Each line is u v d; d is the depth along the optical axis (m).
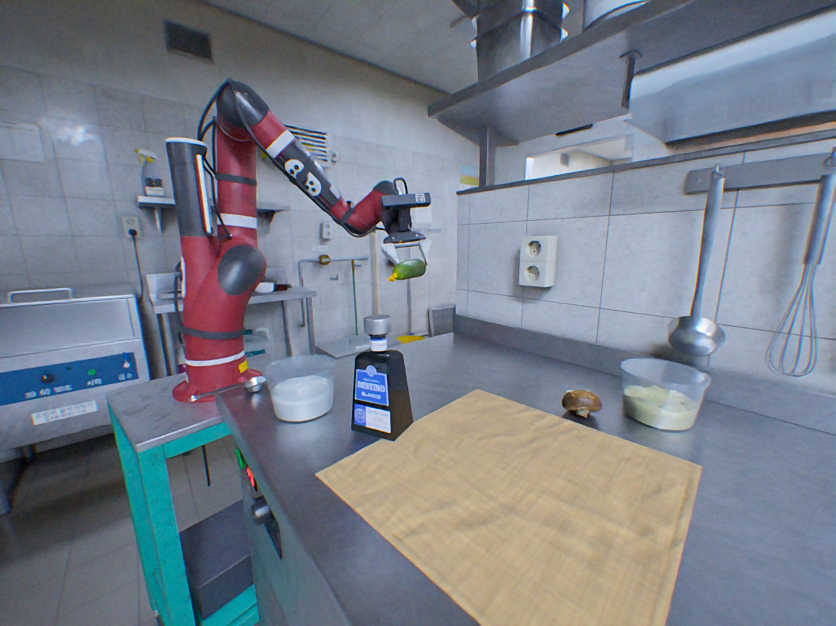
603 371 0.759
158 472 0.682
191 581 0.882
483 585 0.289
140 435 0.682
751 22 0.520
